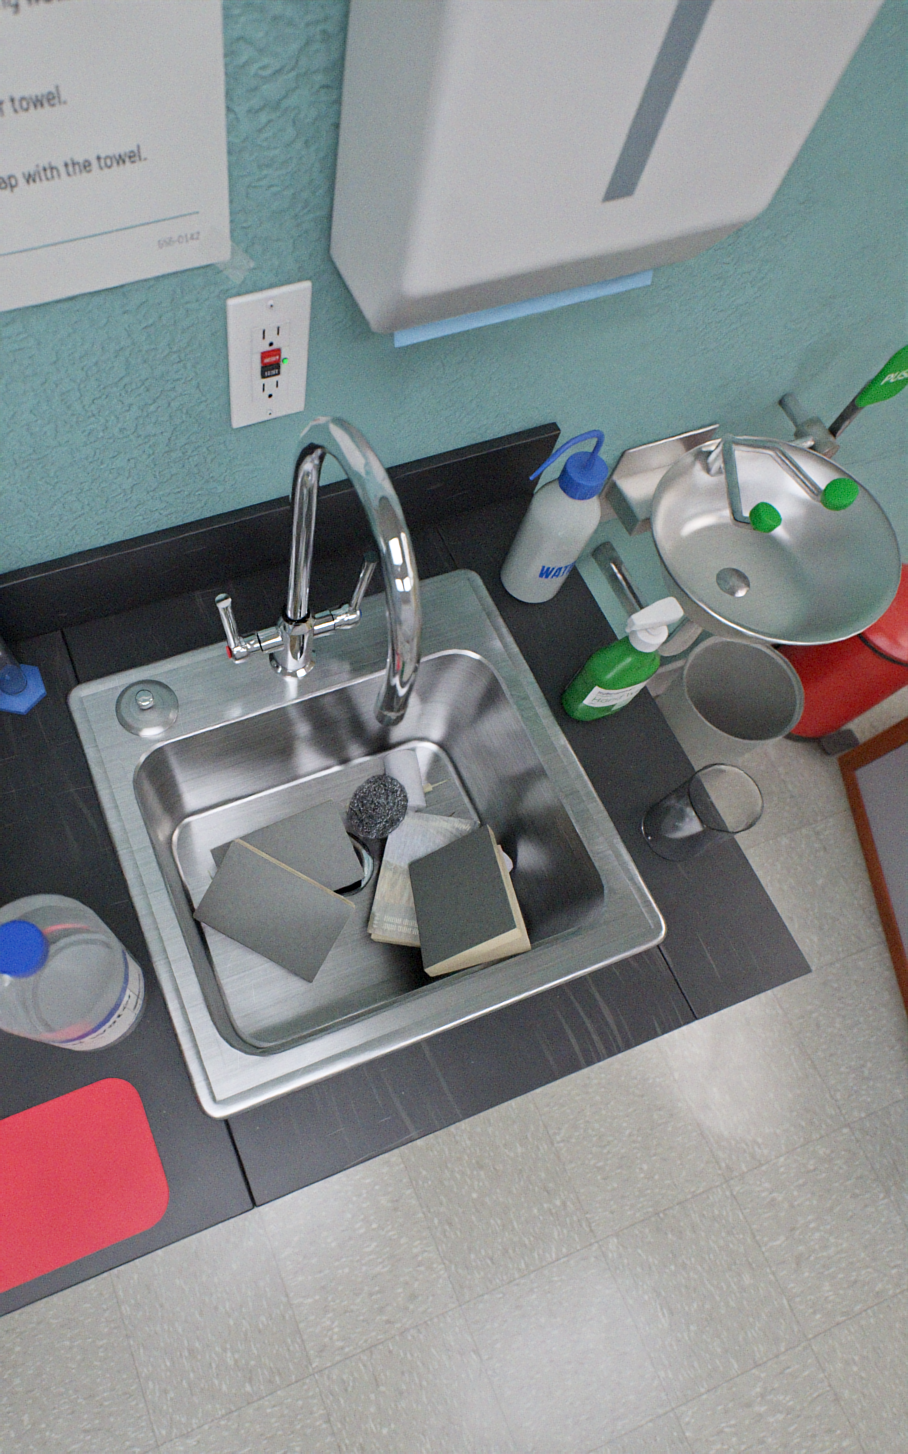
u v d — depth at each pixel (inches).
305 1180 26.29
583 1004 28.65
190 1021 27.71
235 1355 55.08
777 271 29.98
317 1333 55.75
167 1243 25.49
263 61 17.92
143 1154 26.24
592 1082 62.28
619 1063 62.85
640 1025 28.49
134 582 31.71
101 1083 26.91
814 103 18.45
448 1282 57.19
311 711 33.42
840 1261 58.86
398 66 16.24
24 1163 25.98
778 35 16.67
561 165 17.55
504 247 18.93
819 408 39.91
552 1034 28.24
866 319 34.68
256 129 19.12
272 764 36.62
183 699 31.85
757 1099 62.44
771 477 36.15
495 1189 59.38
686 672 66.54
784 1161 61.00
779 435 40.87
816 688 66.83
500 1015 28.38
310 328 24.75
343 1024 29.19
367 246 20.01
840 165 26.53
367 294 20.88
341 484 31.45
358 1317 56.19
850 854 69.72
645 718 32.66
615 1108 61.71
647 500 38.35
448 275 19.07
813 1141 61.59
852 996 65.53
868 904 68.26
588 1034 28.30
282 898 34.92
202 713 31.68
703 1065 63.11
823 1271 58.58
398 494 32.76
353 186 19.67
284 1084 27.11
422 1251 57.77
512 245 18.96
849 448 44.94
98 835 29.89
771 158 19.40
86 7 15.91
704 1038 63.82
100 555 29.81
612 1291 57.49
